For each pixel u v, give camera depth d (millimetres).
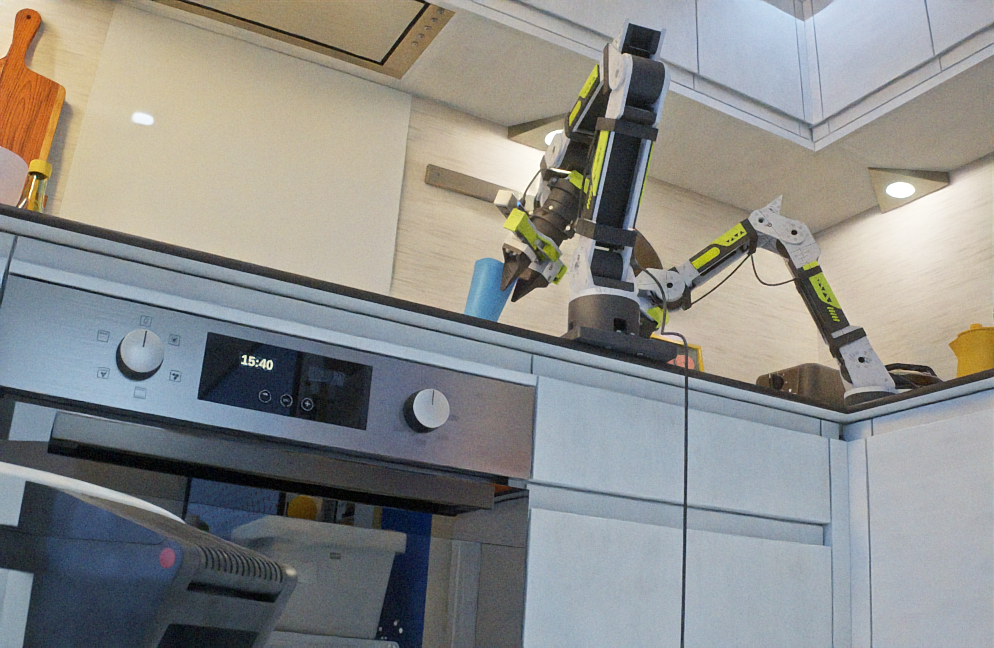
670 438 1199
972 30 1631
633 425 1176
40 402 897
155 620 378
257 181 1724
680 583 1149
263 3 1666
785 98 1961
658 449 1185
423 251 1864
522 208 1470
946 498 1180
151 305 938
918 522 1211
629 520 1156
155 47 1691
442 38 1750
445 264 1880
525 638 1031
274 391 968
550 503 1109
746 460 1252
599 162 1239
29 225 881
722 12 1937
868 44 1875
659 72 1208
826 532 1308
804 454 1308
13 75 1526
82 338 888
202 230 1649
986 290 1914
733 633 1169
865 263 2248
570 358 1172
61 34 1616
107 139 1605
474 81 1881
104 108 1615
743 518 1244
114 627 382
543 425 1114
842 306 2290
